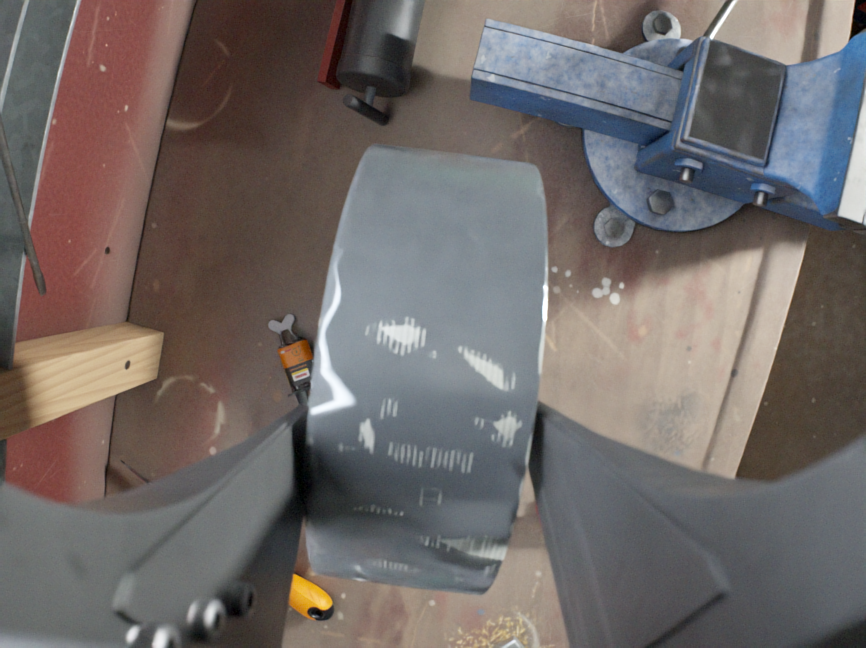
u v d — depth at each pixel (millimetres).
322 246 456
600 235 439
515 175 150
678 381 454
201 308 468
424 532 129
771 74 316
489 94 384
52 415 336
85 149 361
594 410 461
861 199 287
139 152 428
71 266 380
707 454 460
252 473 94
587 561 97
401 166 147
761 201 349
